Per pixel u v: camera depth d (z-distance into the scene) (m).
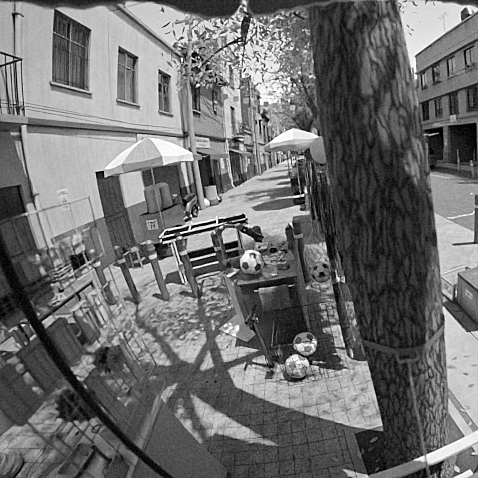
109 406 0.365
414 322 0.716
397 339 0.719
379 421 1.372
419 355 0.736
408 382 0.749
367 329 0.759
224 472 0.820
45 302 0.278
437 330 0.795
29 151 1.614
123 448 0.401
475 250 4.048
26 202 1.608
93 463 0.301
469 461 1.019
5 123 1.112
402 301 0.700
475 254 3.901
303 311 2.091
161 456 0.496
